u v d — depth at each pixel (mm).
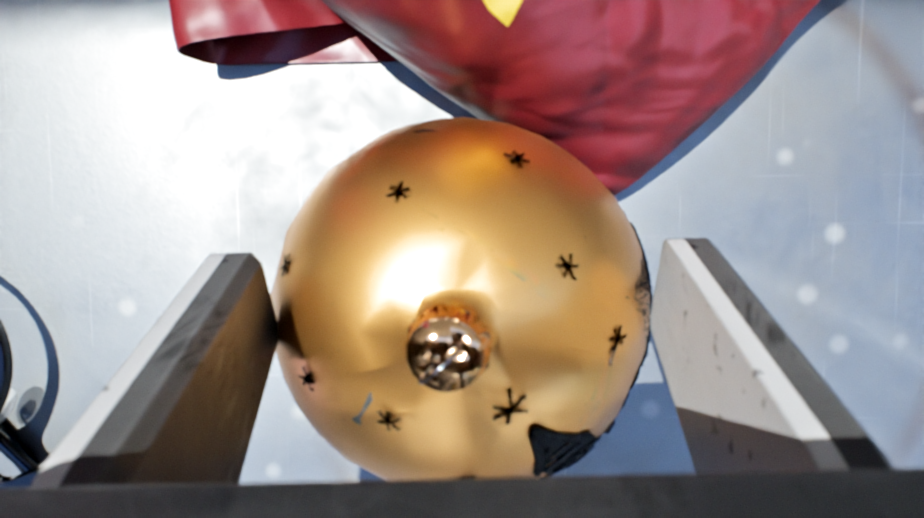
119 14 173
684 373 101
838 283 171
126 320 180
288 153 174
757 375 75
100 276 179
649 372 175
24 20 174
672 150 156
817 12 165
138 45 173
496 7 115
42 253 179
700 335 93
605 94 136
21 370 183
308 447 181
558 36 123
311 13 159
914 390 173
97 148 176
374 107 172
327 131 173
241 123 174
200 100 174
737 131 169
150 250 178
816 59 166
